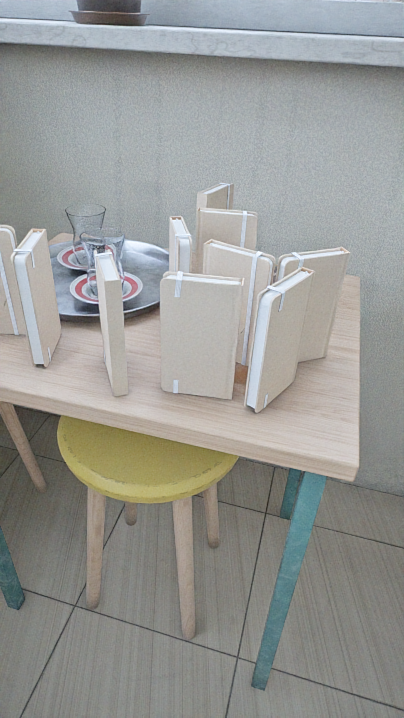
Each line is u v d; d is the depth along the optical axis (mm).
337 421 509
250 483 1221
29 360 578
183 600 847
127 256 828
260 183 871
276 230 912
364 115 768
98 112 879
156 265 803
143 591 982
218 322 475
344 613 961
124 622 931
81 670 861
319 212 871
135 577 1006
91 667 865
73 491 1180
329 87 759
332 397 541
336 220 871
